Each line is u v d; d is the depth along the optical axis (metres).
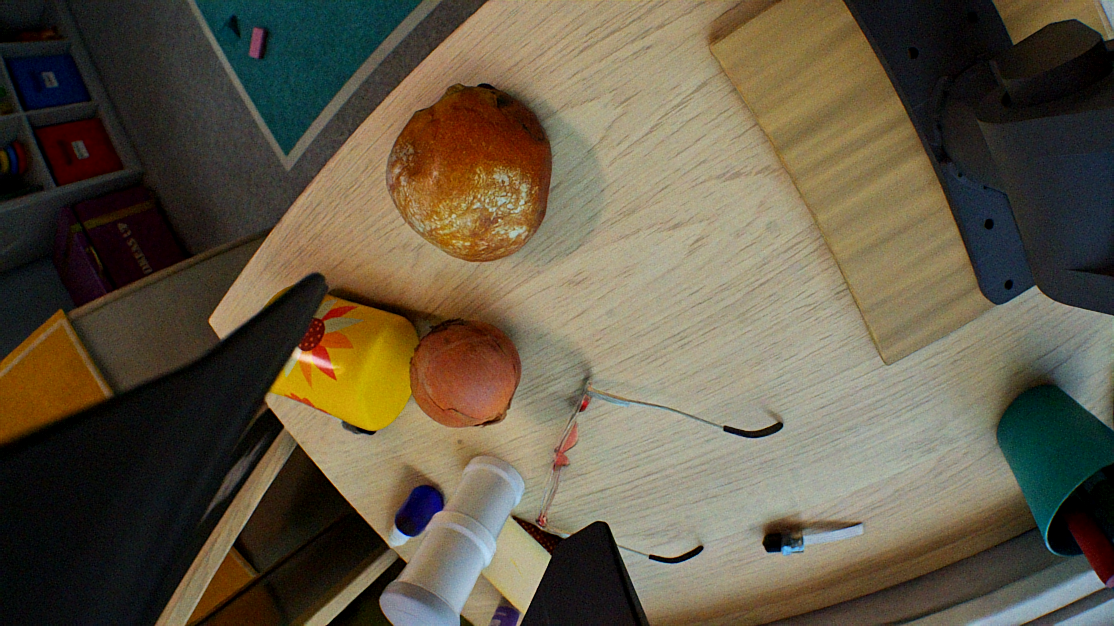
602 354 0.327
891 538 0.332
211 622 0.570
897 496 0.315
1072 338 0.234
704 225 0.276
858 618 0.355
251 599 0.606
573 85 0.262
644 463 0.357
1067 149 0.088
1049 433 0.217
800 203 0.257
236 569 0.776
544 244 0.306
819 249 0.264
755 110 0.229
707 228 0.276
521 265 0.316
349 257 0.348
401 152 0.251
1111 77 0.077
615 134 0.268
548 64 0.260
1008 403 0.264
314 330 0.297
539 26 0.252
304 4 0.978
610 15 0.240
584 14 0.243
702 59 0.239
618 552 0.090
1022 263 0.208
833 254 0.251
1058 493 0.189
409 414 0.398
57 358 0.644
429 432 0.401
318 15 0.983
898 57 0.190
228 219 1.318
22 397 0.595
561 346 0.333
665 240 0.286
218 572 0.756
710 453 0.339
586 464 0.371
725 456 0.337
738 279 0.284
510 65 0.265
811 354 0.290
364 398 0.293
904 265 0.238
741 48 0.218
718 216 0.272
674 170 0.268
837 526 0.339
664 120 0.258
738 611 0.406
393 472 0.438
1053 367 0.245
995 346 0.253
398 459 0.427
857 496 0.323
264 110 1.125
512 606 0.465
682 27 0.234
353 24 0.976
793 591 0.379
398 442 0.417
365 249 0.342
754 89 0.225
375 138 0.304
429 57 0.273
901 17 0.182
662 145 0.264
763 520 0.353
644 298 0.304
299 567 0.672
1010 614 0.250
